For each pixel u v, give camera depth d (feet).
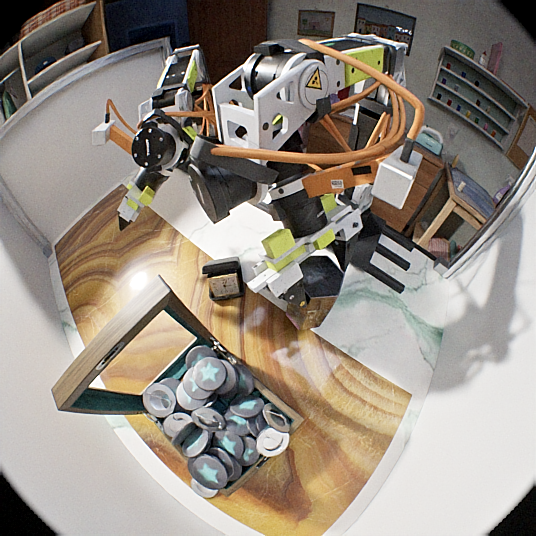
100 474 0.414
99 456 0.531
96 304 1.391
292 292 0.804
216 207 0.554
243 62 4.022
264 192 0.629
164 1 3.972
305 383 1.181
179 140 0.893
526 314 0.465
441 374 1.042
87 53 1.425
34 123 0.815
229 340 1.330
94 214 2.047
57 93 0.877
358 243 1.723
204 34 3.625
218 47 3.880
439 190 3.809
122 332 0.481
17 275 0.805
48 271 1.503
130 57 1.385
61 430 0.429
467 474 0.268
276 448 0.785
